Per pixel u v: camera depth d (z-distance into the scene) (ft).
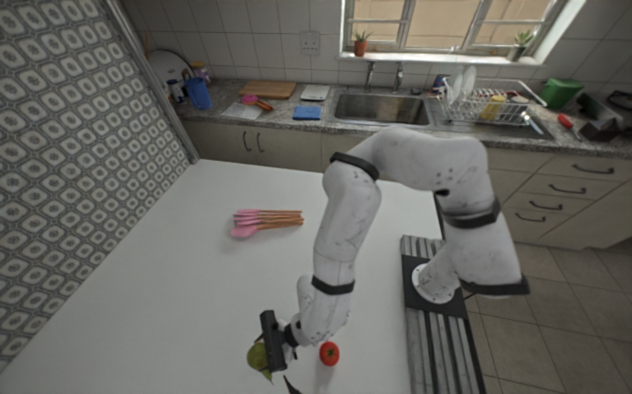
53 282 2.218
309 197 3.275
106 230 2.648
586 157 3.385
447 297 2.106
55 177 2.119
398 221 2.942
